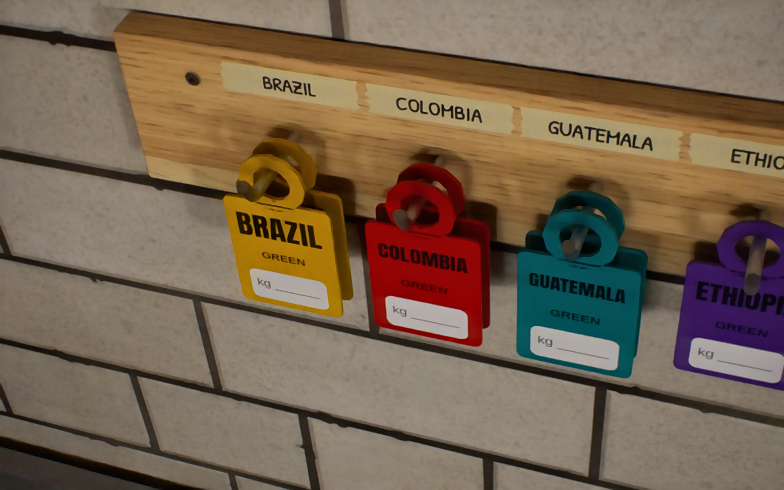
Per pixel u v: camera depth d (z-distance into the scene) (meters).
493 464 0.731
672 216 0.527
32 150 0.677
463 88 0.518
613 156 0.516
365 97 0.540
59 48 0.615
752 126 0.484
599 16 0.497
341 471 0.792
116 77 0.615
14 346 0.824
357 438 0.761
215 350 0.748
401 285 0.568
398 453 0.757
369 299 0.666
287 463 0.808
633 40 0.499
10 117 0.664
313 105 0.554
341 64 0.534
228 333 0.731
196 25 0.564
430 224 0.538
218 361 0.755
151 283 0.723
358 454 0.772
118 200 0.681
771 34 0.476
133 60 0.573
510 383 0.674
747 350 0.541
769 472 0.652
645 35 0.495
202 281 0.705
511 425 0.699
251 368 0.748
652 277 0.584
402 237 0.546
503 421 0.699
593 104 0.502
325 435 0.770
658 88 0.505
